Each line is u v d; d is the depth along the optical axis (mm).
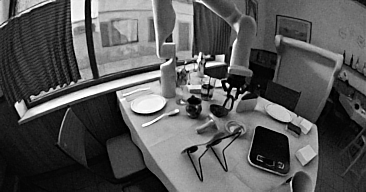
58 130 630
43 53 383
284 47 934
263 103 662
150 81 1034
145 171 589
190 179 293
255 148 352
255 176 269
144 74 1084
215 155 367
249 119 530
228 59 1648
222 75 1704
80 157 381
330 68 474
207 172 311
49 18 321
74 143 407
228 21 340
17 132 323
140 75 1060
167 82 683
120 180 508
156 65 1188
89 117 794
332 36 801
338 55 318
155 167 384
